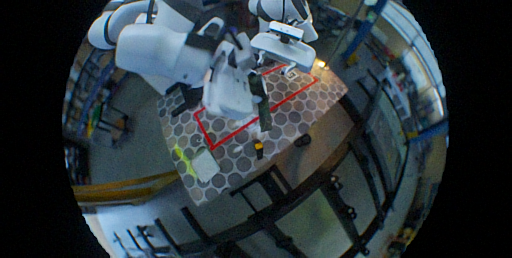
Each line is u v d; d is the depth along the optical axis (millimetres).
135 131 1322
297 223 1022
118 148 1130
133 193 542
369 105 998
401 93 959
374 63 2365
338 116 1486
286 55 256
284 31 203
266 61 653
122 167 1080
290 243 469
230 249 494
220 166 490
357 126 899
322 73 695
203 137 530
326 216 1028
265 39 270
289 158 1288
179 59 117
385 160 716
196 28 2374
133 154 1192
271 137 538
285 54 256
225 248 501
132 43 58
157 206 984
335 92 645
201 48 125
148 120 1394
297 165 1262
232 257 469
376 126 846
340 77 1777
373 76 1326
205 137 530
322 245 853
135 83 1699
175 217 972
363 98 1656
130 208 841
